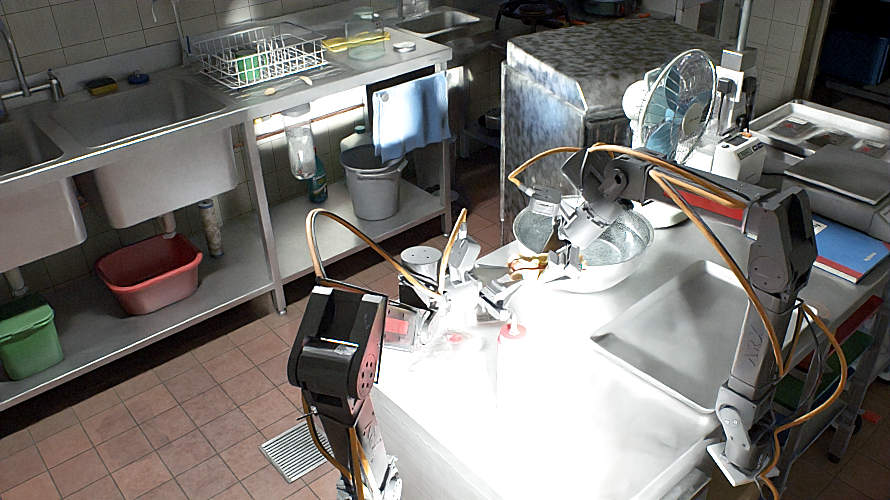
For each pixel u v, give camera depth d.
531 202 1.177
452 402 1.309
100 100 2.661
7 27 2.503
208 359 2.790
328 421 0.873
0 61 2.530
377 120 2.932
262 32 2.944
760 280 0.966
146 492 2.259
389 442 1.398
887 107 4.671
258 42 3.123
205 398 2.609
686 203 0.978
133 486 2.280
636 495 1.124
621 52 2.656
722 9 4.333
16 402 2.402
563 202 1.186
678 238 1.746
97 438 2.458
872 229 1.700
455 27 3.354
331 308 0.867
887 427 2.376
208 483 2.284
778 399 1.837
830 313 1.484
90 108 2.648
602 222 1.174
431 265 1.077
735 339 1.423
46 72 2.590
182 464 2.352
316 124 3.500
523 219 1.658
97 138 2.702
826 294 1.538
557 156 2.623
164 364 2.772
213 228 3.008
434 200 3.439
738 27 4.368
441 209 3.372
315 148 3.347
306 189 3.611
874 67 4.954
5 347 2.374
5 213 2.174
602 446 1.209
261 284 2.902
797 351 1.390
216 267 3.017
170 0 2.759
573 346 1.427
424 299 1.084
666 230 1.779
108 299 2.849
